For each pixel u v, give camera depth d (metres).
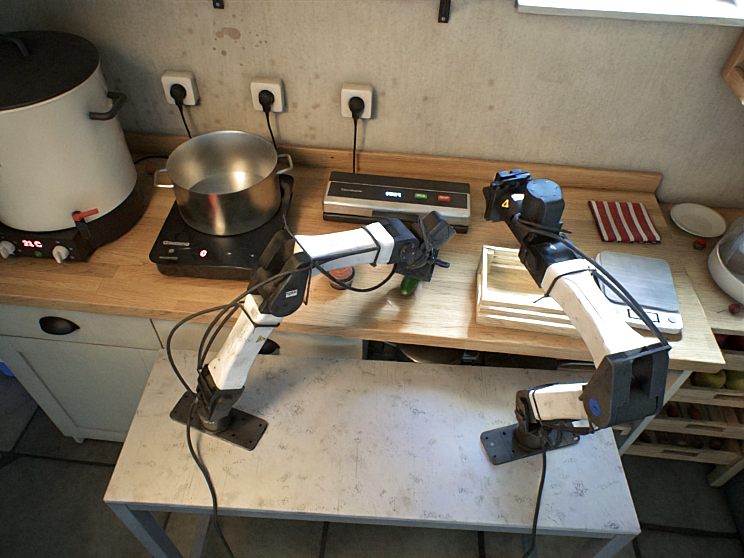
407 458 1.088
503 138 1.485
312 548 1.698
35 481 1.823
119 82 1.482
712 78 1.308
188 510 1.044
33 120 1.064
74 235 1.244
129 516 1.081
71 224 1.249
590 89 1.359
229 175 1.447
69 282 1.263
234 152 1.414
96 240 1.312
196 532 1.594
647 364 0.758
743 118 1.373
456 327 1.197
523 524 1.006
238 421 1.125
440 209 1.361
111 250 1.339
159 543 1.222
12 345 1.439
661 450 1.722
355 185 1.419
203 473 1.046
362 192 1.400
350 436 1.118
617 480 1.066
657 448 1.716
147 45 1.396
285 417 1.144
